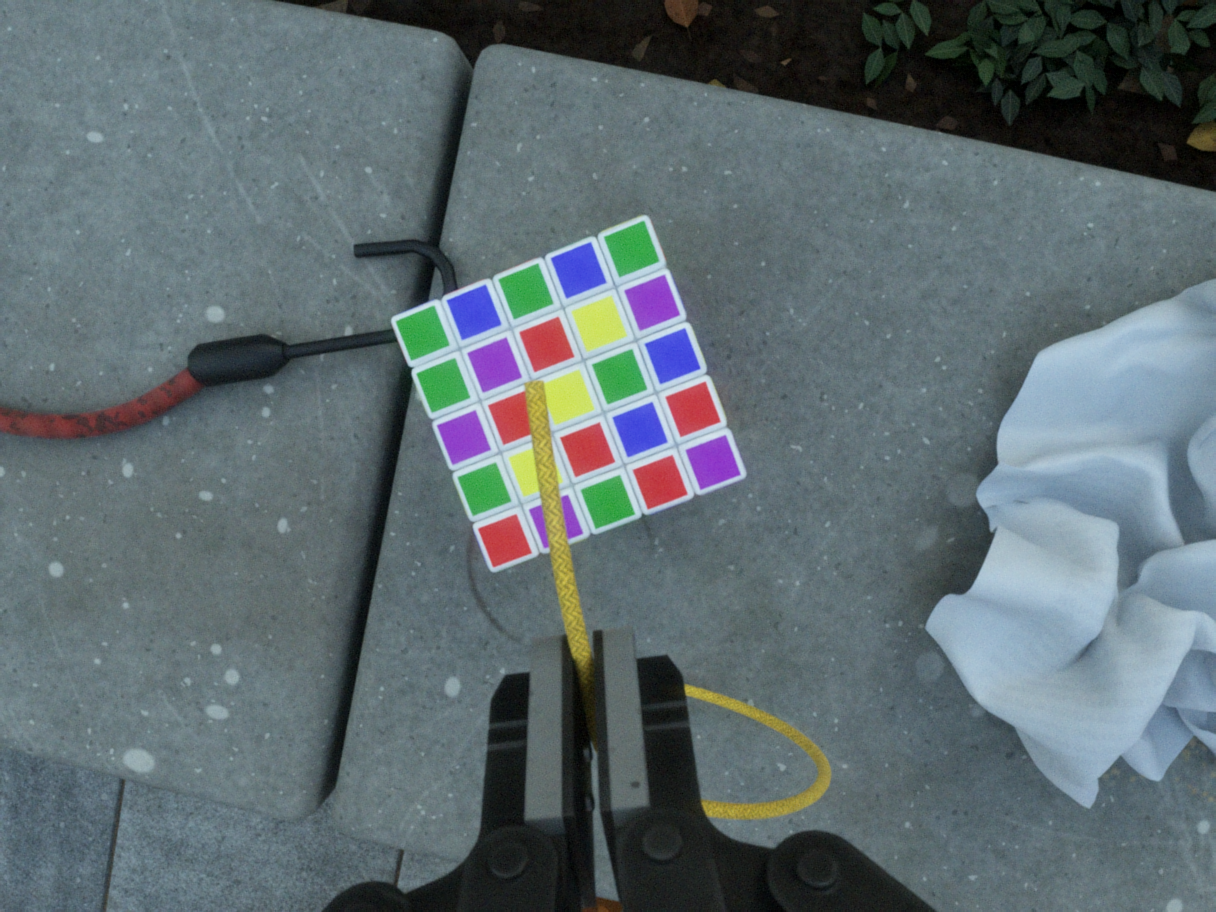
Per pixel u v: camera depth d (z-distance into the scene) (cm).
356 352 27.8
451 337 21.1
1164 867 27.5
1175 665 22.2
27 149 27.9
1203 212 25.9
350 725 29.0
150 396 27.3
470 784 28.7
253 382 28.0
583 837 13.1
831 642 27.6
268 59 27.2
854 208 26.5
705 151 26.6
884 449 27.0
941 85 84.5
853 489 27.2
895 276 26.6
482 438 21.2
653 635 27.9
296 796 29.1
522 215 27.1
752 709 26.3
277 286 27.7
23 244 28.1
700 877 11.2
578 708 14.8
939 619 25.7
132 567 28.8
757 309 26.9
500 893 11.4
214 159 27.5
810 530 27.4
